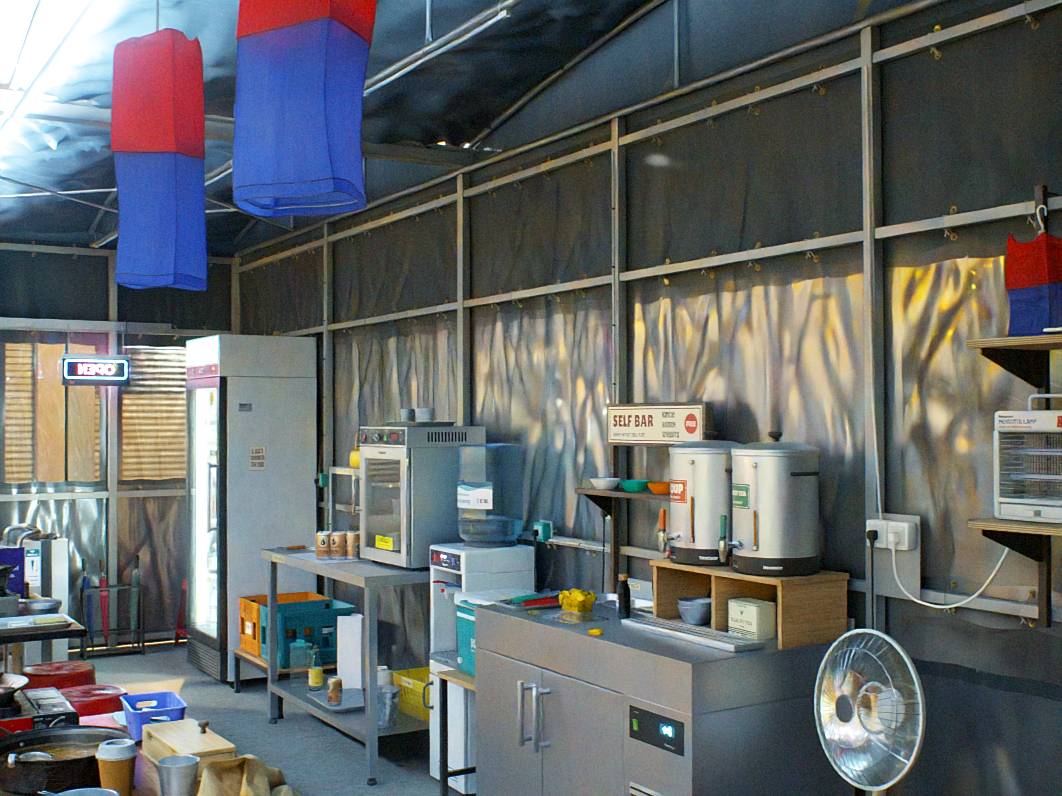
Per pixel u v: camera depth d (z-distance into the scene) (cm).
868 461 341.8
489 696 400.7
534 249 507.9
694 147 415.9
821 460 365.3
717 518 360.9
